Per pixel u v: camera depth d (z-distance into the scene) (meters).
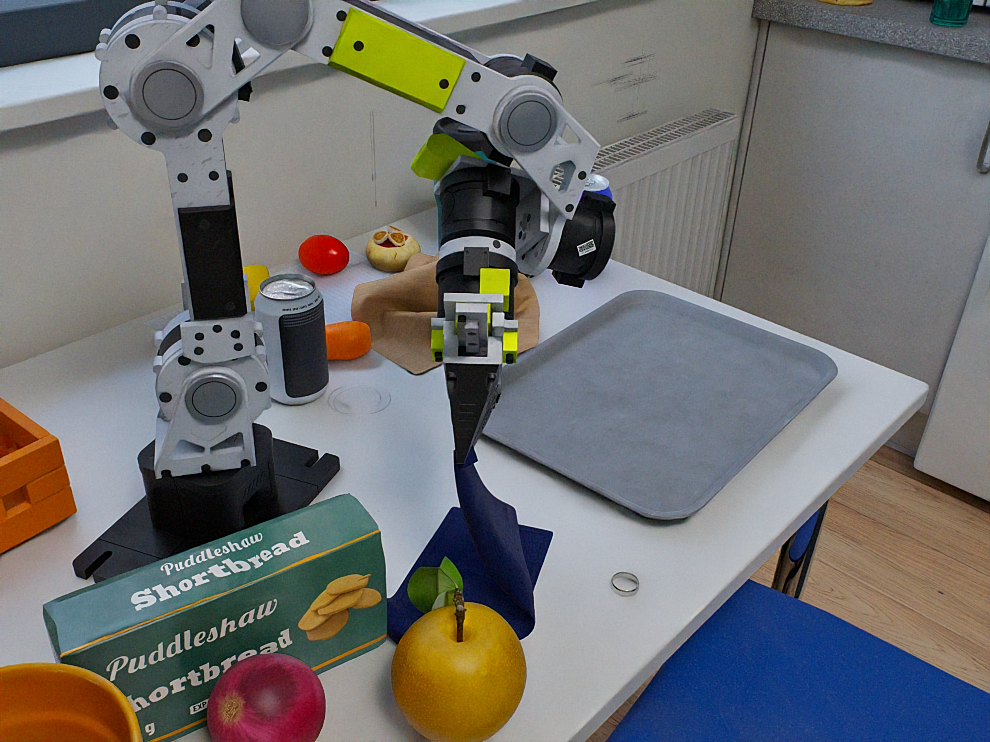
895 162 1.875
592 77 1.619
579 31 1.548
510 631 0.634
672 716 1.003
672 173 1.745
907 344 2.000
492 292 0.653
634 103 1.741
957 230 1.843
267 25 0.595
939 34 1.698
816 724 0.999
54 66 1.020
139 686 0.604
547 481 0.887
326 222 1.307
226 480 0.755
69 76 0.991
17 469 0.761
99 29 1.072
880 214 1.935
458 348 0.667
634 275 1.250
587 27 1.559
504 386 1.009
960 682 1.043
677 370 1.051
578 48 1.562
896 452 2.173
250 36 0.598
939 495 2.048
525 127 0.673
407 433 0.944
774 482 0.896
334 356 1.038
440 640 0.613
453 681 0.599
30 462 0.768
